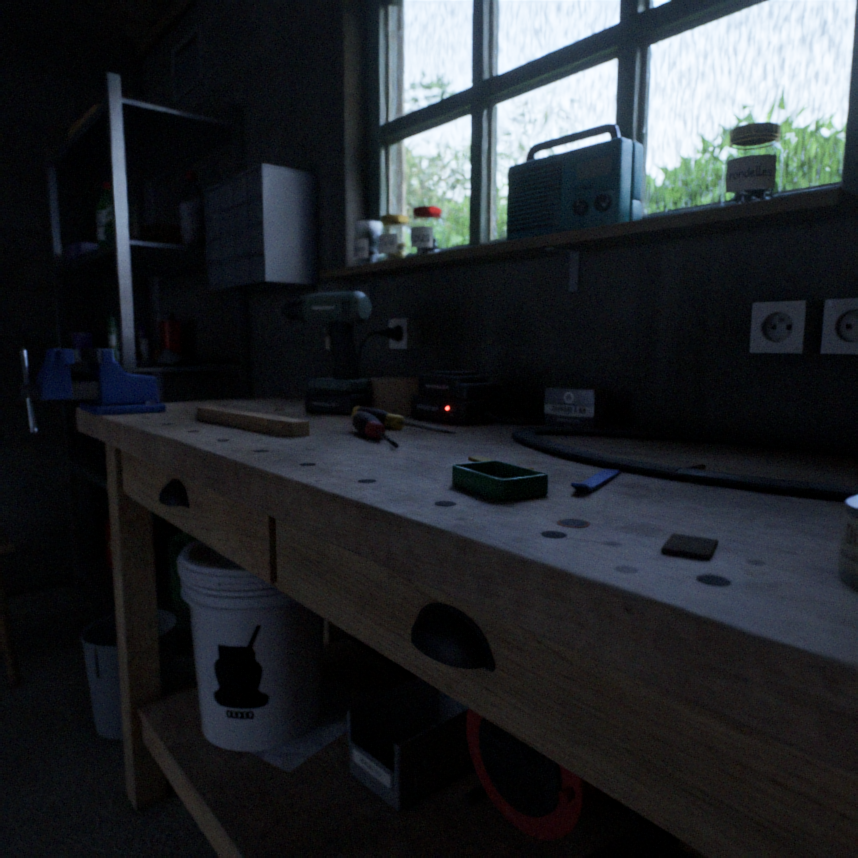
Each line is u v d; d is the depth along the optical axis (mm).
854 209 807
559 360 1216
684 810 415
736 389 968
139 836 1397
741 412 965
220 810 1126
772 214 835
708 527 498
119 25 2754
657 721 425
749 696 319
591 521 514
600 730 461
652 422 1078
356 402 1269
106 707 1721
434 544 498
